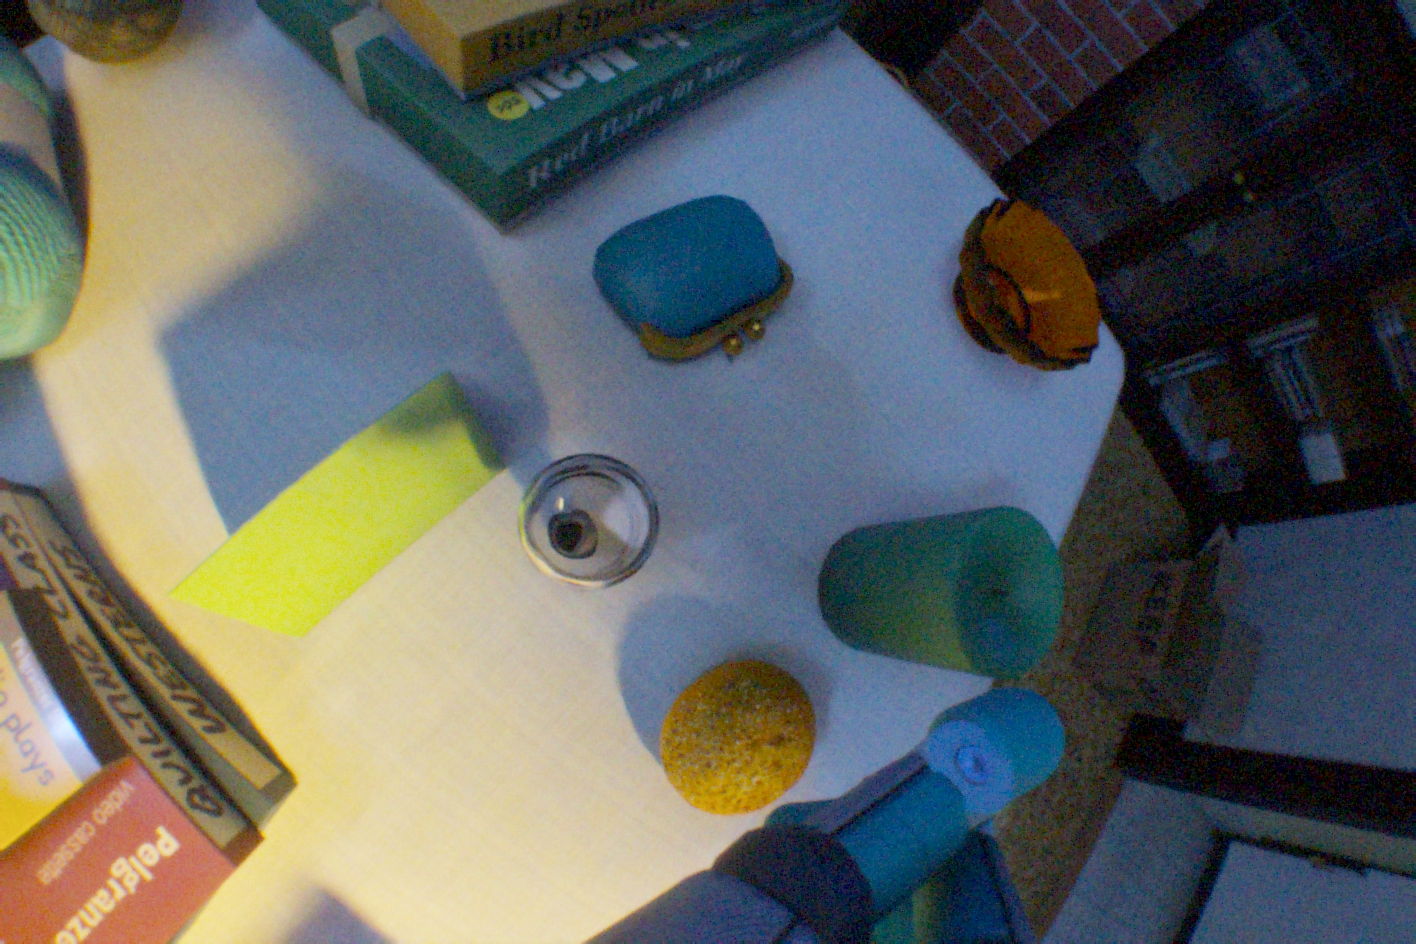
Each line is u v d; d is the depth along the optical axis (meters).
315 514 0.150
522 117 0.208
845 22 0.953
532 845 0.195
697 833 0.223
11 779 0.075
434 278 0.231
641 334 0.251
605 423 0.250
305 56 0.219
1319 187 0.795
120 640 0.131
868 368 0.313
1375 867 0.980
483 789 0.194
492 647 0.210
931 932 0.054
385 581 0.199
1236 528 1.556
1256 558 1.409
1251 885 1.271
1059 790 1.241
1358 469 1.209
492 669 0.208
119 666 0.126
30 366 0.141
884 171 0.360
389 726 0.185
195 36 0.192
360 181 0.224
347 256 0.216
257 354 0.192
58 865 0.083
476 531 0.218
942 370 0.336
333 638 0.185
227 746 0.144
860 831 0.059
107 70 0.167
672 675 0.236
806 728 0.224
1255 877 1.282
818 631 0.268
